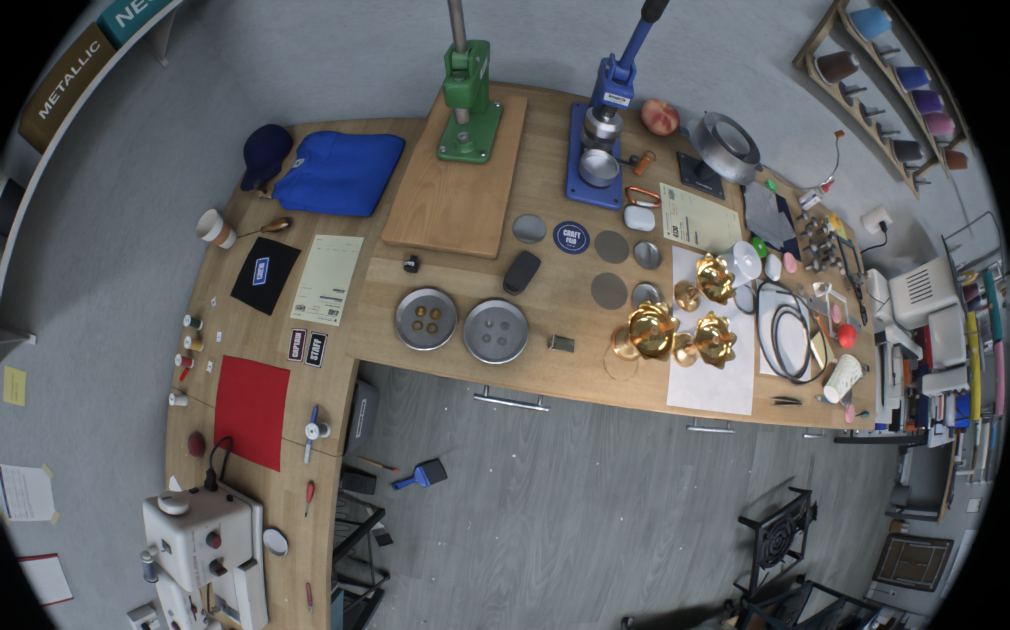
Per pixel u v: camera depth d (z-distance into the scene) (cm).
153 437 54.1
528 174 55.2
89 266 29.1
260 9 33.2
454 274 51.1
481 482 128.7
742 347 49.0
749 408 46.8
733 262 44.4
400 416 133.9
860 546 104.4
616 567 119.8
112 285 37.8
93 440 31.1
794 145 48.1
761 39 27.5
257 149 65.4
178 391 60.8
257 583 47.9
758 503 123.3
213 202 67.7
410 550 121.8
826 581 102.6
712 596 112.6
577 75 56.7
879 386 64.4
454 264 51.4
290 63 54.1
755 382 47.8
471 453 131.2
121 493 37.5
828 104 30.1
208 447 58.3
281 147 70.6
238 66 49.7
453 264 51.4
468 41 40.3
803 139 44.5
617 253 52.1
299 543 54.9
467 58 34.9
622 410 134.8
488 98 54.2
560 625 113.3
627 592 116.5
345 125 76.7
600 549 122.0
